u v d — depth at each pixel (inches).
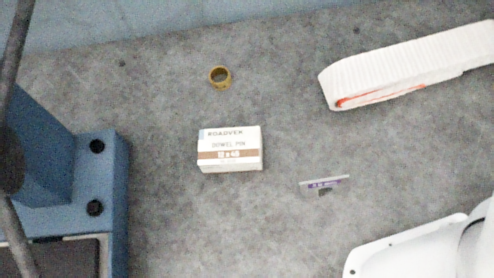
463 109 29.75
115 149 29.36
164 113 32.25
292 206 29.09
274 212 29.11
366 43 32.12
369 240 27.86
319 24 33.05
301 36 32.90
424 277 22.85
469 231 18.16
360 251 27.36
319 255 27.93
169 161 31.06
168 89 32.82
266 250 28.41
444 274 21.74
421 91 30.50
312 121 30.75
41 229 28.02
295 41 32.83
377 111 30.42
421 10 32.45
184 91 32.61
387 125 30.03
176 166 30.88
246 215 29.26
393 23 32.37
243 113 31.53
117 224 28.26
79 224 27.83
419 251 23.62
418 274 23.09
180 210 29.88
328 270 27.59
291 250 28.23
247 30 33.60
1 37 33.45
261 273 28.01
